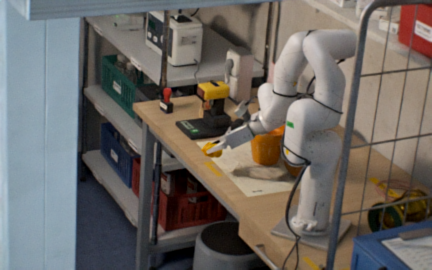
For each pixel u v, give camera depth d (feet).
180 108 12.186
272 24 13.096
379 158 11.266
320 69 8.817
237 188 10.308
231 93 12.491
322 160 9.144
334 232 8.055
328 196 9.348
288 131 9.035
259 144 10.714
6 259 2.788
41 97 2.636
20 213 2.746
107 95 15.272
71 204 2.813
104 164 15.651
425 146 10.689
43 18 2.255
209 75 12.961
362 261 7.942
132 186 14.849
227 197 10.148
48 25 2.564
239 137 10.163
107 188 15.039
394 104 11.104
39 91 2.626
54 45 2.594
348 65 11.840
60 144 2.719
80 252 14.135
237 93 12.428
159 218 13.969
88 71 15.951
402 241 7.987
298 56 9.255
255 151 10.808
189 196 13.781
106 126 15.849
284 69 9.431
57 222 2.815
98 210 15.311
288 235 9.392
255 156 10.847
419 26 9.305
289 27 12.976
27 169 2.702
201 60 13.472
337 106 8.970
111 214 15.226
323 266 8.893
